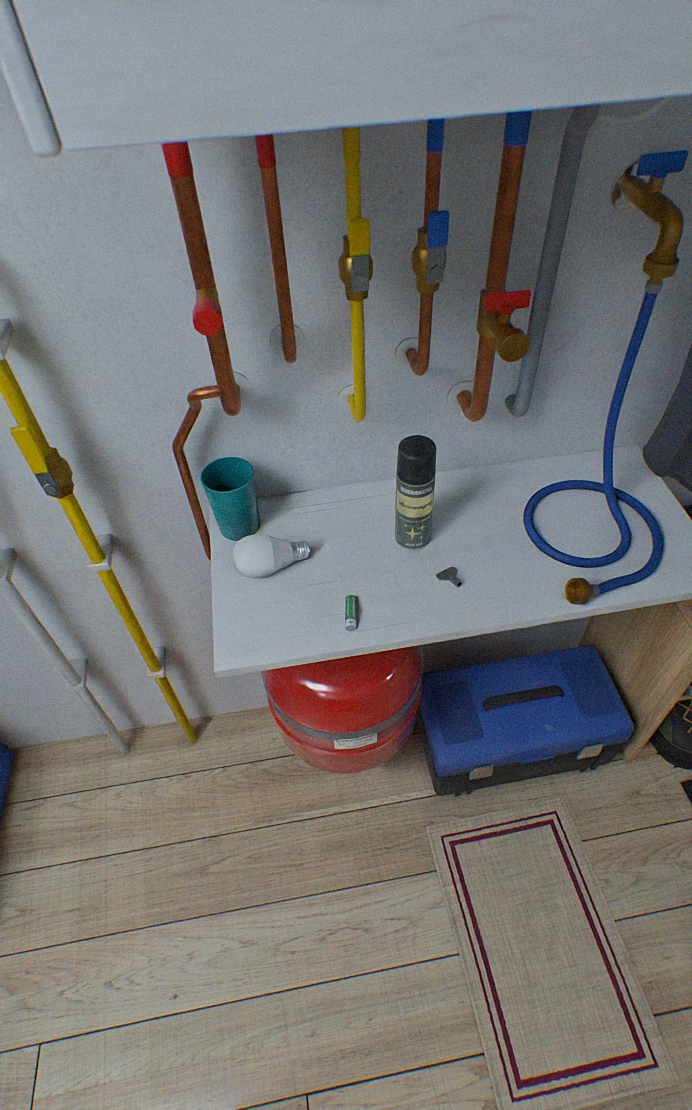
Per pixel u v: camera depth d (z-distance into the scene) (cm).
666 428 93.7
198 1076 103.7
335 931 116.7
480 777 124.9
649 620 117.3
